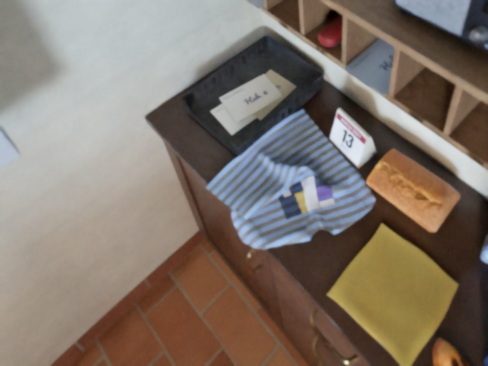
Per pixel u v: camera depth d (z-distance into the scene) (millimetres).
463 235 1190
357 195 1259
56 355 1742
